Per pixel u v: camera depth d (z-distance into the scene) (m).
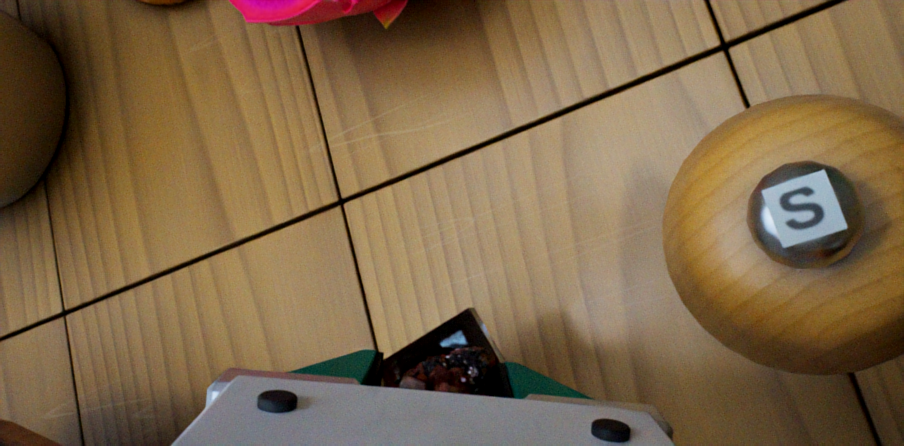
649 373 0.255
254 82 0.334
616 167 0.268
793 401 0.238
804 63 0.248
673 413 0.251
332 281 0.307
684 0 0.265
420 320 0.290
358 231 0.305
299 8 0.256
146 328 0.341
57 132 0.370
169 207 0.344
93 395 0.349
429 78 0.301
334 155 0.314
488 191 0.285
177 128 0.348
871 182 0.113
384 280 0.298
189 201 0.340
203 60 0.347
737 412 0.243
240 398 0.126
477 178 0.288
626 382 0.258
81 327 0.356
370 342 0.297
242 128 0.334
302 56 0.326
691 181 0.127
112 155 0.362
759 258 0.118
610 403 0.155
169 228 0.343
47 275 0.369
